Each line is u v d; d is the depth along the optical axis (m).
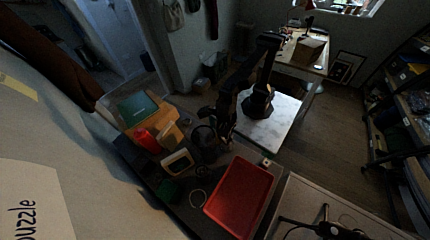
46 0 2.199
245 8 2.186
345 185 1.051
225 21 2.077
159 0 1.105
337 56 1.813
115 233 0.169
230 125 0.439
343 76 1.887
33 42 0.489
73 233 0.121
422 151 0.762
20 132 0.180
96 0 1.532
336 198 0.407
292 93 1.893
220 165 0.530
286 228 0.371
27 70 0.438
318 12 1.623
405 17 1.202
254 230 0.378
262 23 2.208
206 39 1.902
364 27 1.417
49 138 0.228
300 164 1.237
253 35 2.464
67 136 0.305
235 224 0.392
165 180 0.420
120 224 0.197
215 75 2.074
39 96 0.341
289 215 0.394
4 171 0.123
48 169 0.165
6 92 0.237
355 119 1.521
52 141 0.229
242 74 0.383
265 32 0.479
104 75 2.787
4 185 0.114
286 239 0.351
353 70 1.772
